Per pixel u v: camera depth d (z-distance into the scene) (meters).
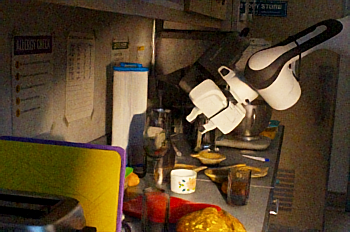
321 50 2.927
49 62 1.428
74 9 1.562
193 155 1.893
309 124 2.998
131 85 1.699
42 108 1.408
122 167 1.063
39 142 1.101
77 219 0.821
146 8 1.206
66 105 1.557
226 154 2.093
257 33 2.996
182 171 1.614
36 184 1.057
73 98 1.600
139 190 1.557
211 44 2.404
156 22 2.459
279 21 2.958
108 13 1.839
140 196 1.444
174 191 1.555
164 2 1.362
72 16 1.552
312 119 2.990
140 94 1.718
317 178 3.029
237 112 1.428
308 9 2.913
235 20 2.368
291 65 1.330
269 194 1.579
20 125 1.302
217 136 2.264
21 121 1.305
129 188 1.572
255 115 2.130
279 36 2.969
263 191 1.608
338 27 1.211
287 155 3.052
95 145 1.075
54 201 0.860
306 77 2.966
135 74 1.698
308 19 2.920
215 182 1.682
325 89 2.892
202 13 1.793
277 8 2.948
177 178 1.541
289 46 1.228
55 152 1.048
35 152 1.057
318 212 3.055
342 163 4.206
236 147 2.195
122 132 1.724
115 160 1.022
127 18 2.045
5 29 1.206
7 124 1.247
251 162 1.978
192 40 2.422
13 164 1.067
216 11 2.083
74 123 1.628
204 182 1.676
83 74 1.660
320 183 3.029
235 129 2.233
